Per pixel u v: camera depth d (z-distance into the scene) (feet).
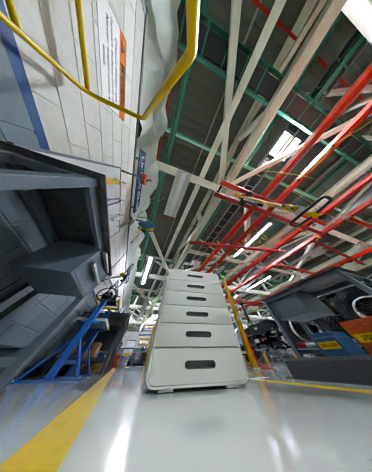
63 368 7.043
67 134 2.628
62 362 3.554
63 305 4.778
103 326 5.521
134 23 3.134
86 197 2.012
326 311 4.724
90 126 3.064
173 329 2.292
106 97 3.162
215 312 2.818
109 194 4.550
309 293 5.566
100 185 2.038
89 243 3.002
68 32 2.050
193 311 2.711
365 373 1.814
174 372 1.785
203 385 1.738
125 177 5.596
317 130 7.617
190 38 0.848
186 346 2.103
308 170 9.067
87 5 2.149
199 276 3.858
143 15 3.297
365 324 2.382
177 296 2.961
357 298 6.504
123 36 2.980
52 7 1.793
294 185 9.827
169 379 1.711
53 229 2.618
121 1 2.648
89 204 2.100
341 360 2.051
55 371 3.381
